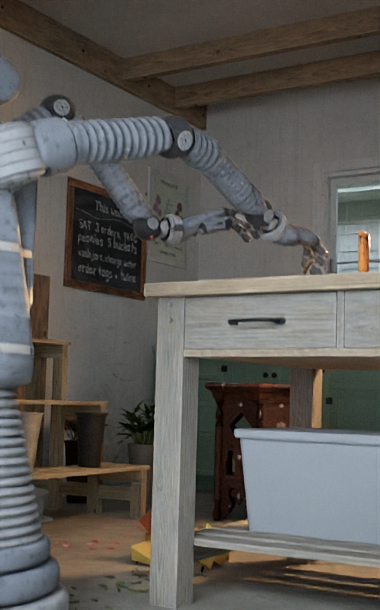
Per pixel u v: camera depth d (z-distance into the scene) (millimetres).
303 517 2669
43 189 5145
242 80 6008
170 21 5191
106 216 5625
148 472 4761
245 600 2637
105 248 5608
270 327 2439
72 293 5339
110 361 5635
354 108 6050
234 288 2469
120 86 5756
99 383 5535
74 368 5336
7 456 2064
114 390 5662
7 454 2053
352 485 2592
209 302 2544
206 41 5458
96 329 5524
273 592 2756
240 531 2784
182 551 2541
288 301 2419
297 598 2681
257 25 5216
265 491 2733
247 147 6442
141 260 5928
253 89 5958
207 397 5720
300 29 5138
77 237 5378
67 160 2007
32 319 5028
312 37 5095
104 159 2110
